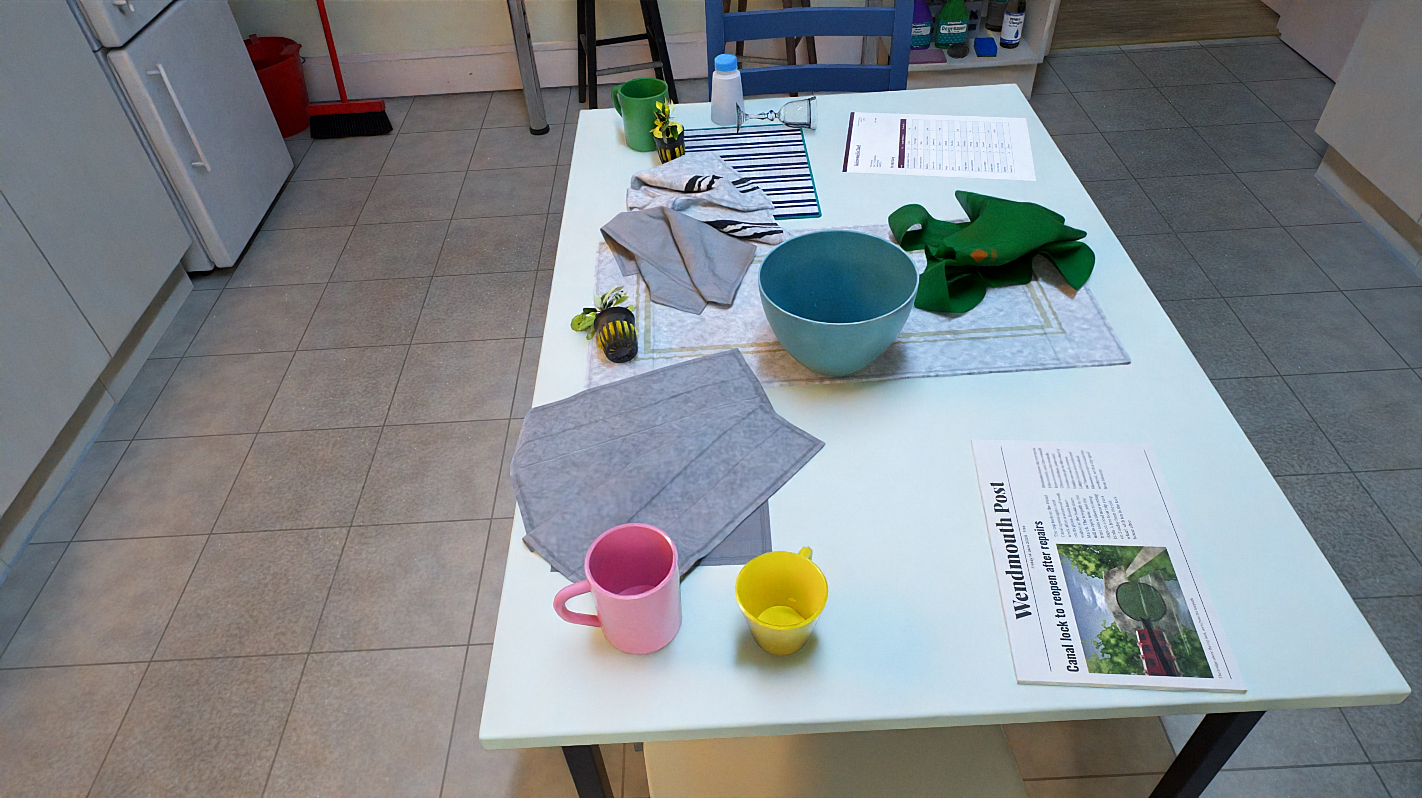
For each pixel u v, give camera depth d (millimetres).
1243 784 1437
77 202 2054
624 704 786
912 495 941
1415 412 2004
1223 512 904
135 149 2275
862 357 1007
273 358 2352
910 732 1059
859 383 1070
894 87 1824
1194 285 2375
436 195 2921
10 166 1862
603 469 986
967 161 1432
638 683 800
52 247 1968
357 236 2765
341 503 1972
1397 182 2324
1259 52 3377
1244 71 3269
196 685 1664
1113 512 903
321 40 3348
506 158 3079
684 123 1580
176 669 1690
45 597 1828
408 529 1908
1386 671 772
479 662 1668
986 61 3053
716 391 1065
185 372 2329
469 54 3388
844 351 988
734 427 1004
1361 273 2376
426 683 1642
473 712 1596
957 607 840
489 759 1531
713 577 878
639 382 1082
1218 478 936
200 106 2474
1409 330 2203
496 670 817
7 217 1846
